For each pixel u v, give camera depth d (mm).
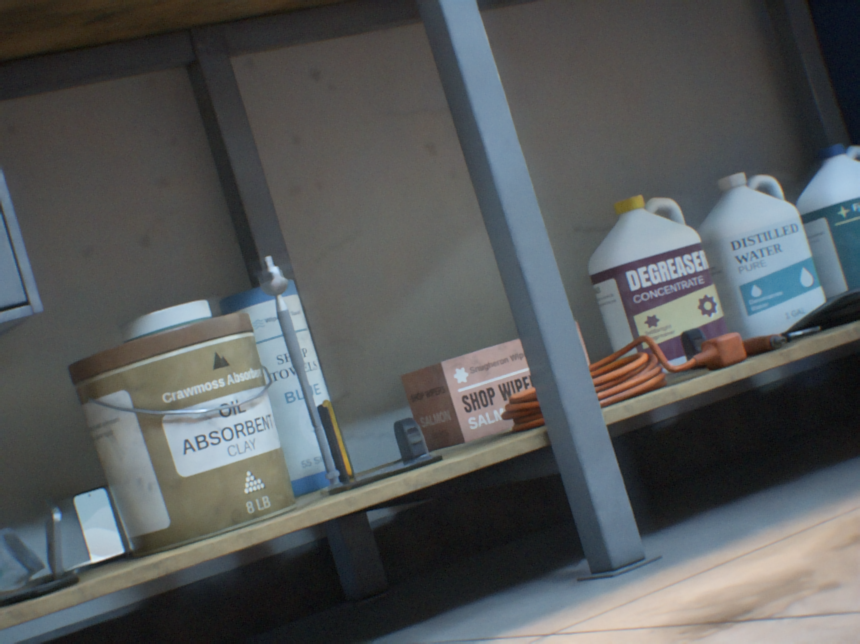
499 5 2976
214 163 2770
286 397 2476
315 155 2857
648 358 2429
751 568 1853
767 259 2903
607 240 2814
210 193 2759
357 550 2664
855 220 2994
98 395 2068
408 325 2886
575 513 2159
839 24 3343
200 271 2729
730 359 2373
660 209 2872
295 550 2724
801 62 3258
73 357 2611
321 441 2320
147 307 2679
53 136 2653
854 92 3353
